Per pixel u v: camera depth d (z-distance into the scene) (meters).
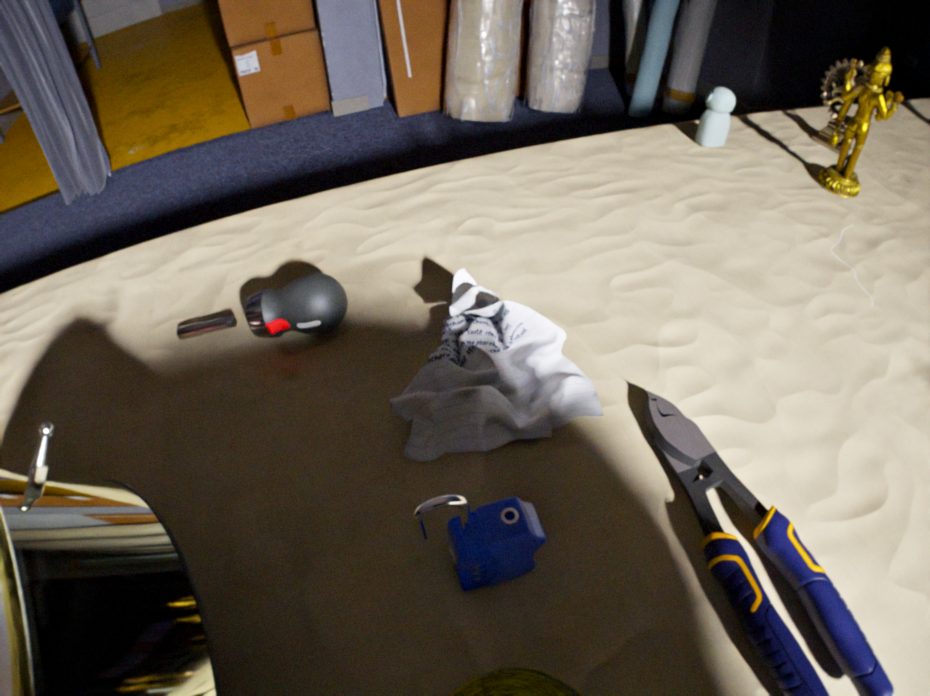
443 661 0.224
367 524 0.271
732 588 0.224
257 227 0.456
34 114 1.897
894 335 0.343
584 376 0.329
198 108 2.825
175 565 0.162
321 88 2.515
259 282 0.405
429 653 0.227
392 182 0.494
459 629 0.234
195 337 0.368
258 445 0.305
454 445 0.299
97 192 2.246
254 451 0.303
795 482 0.273
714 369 0.330
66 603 0.121
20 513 0.131
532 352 0.328
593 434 0.303
